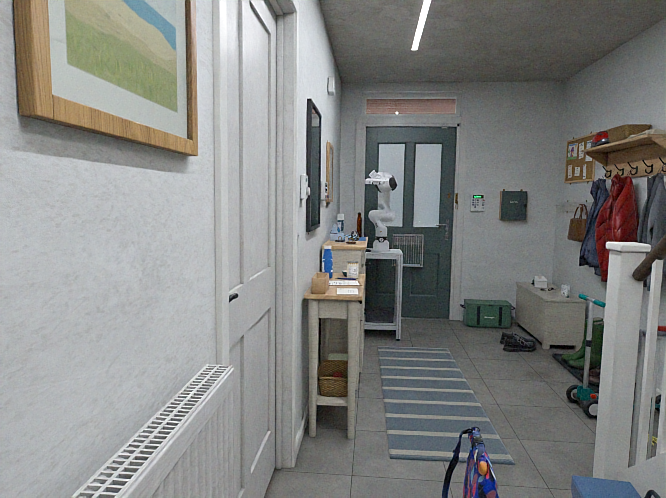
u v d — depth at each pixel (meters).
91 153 0.627
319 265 3.356
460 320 5.209
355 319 2.507
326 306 2.531
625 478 1.799
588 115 4.309
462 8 3.082
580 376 3.560
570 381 3.470
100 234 0.652
